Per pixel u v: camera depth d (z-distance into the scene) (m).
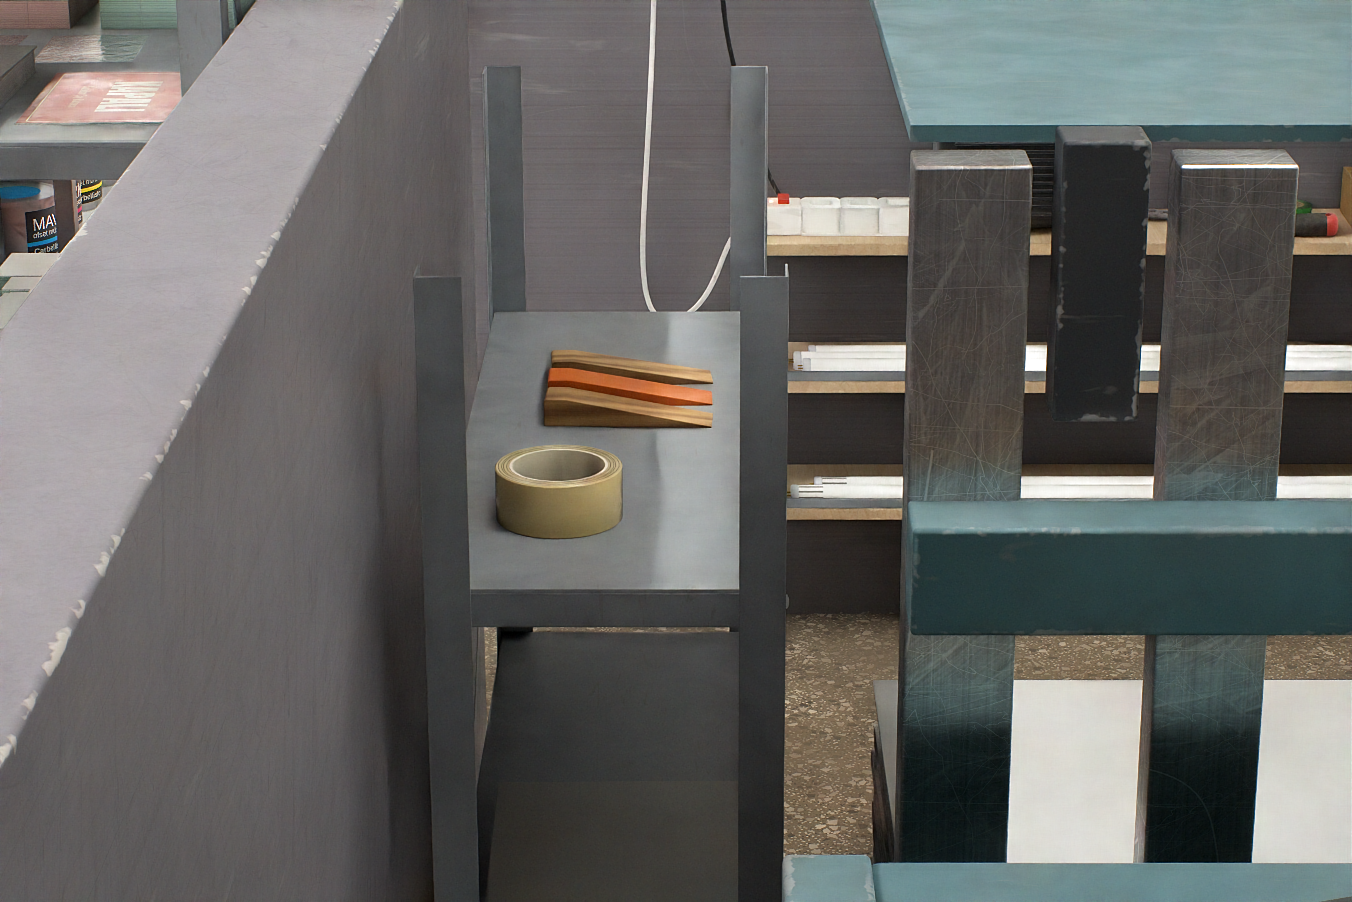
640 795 2.682
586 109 4.181
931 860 2.157
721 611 2.259
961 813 2.144
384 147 2.272
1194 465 2.054
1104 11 2.423
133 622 1.269
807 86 4.169
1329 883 1.987
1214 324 2.020
